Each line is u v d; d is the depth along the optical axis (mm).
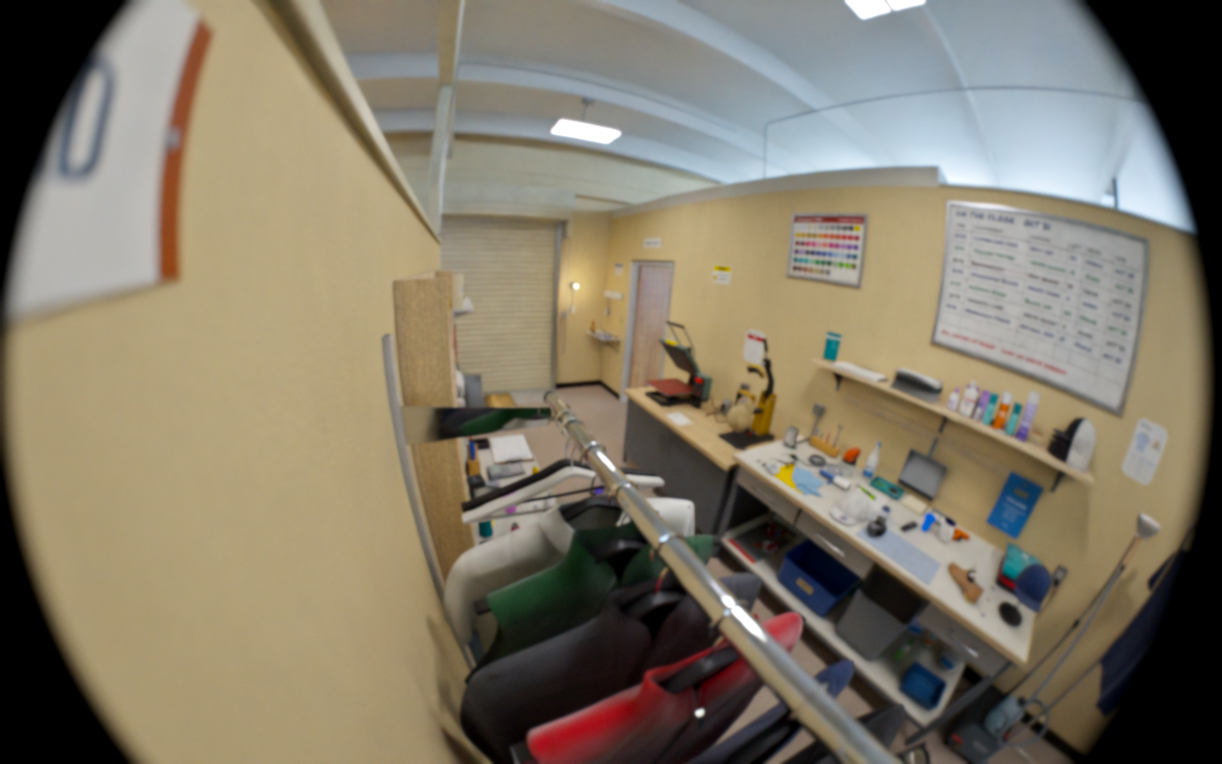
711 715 337
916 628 1193
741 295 2899
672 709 261
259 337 138
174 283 64
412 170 3581
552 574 423
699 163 4642
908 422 1600
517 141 4010
